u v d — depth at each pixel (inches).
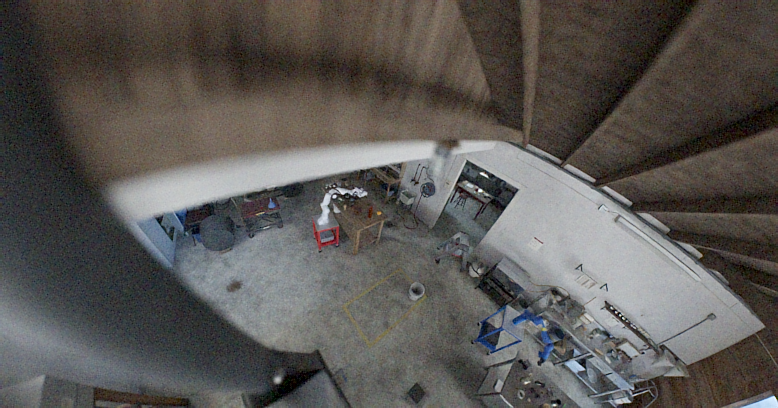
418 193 187.57
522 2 22.07
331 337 91.29
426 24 34.67
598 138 48.48
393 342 95.97
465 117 33.09
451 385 80.67
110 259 6.60
